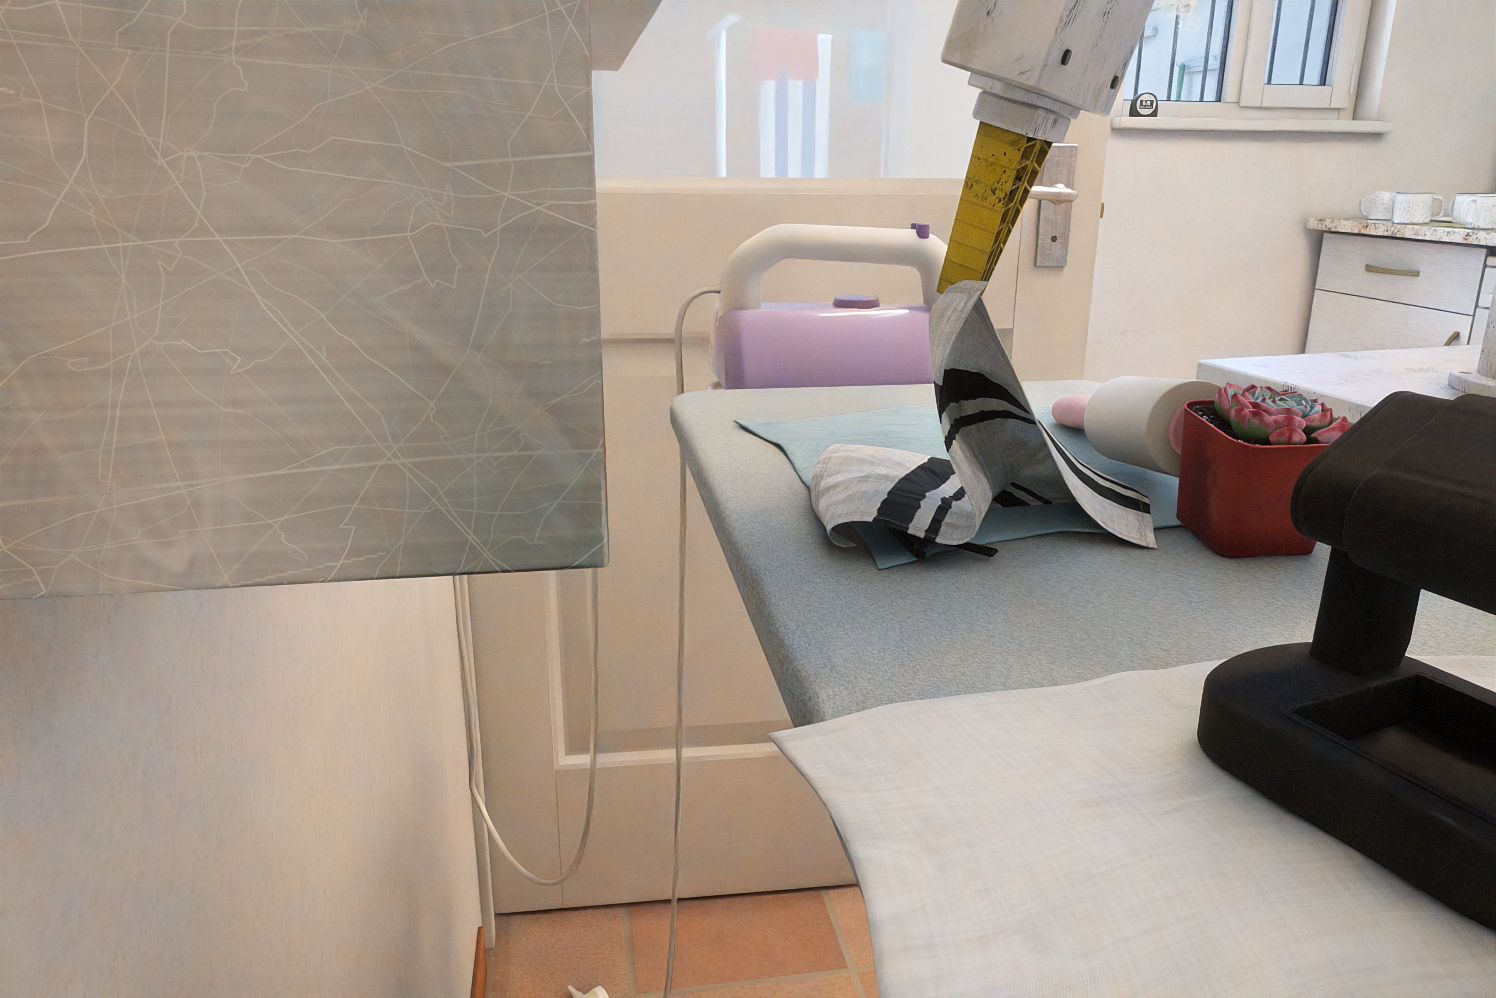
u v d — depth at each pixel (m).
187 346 0.139
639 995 1.426
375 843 0.792
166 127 0.131
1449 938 0.258
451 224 0.140
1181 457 0.535
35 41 0.126
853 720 0.356
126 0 0.127
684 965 1.480
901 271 1.364
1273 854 0.287
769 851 1.598
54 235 0.133
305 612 0.623
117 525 0.144
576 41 0.136
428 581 1.125
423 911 0.996
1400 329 2.905
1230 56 3.113
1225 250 3.179
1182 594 0.467
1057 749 0.341
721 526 0.576
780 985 1.446
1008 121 0.458
